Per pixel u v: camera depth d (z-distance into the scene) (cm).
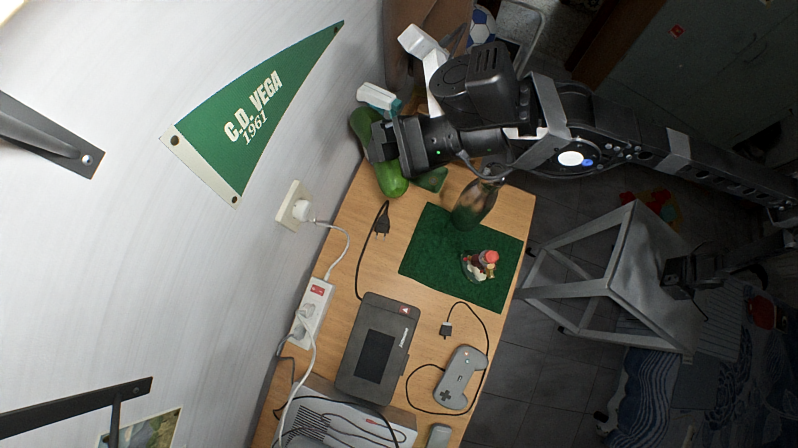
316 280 56.6
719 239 151.4
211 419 34.1
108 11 8.9
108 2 8.6
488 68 18.5
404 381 54.8
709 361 79.4
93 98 10.5
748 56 66.3
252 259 38.4
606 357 128.3
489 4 127.1
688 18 71.8
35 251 8.9
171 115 17.5
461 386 52.6
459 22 42.4
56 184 9.7
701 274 43.9
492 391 124.0
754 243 29.0
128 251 16.9
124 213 15.8
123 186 15.1
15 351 7.7
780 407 67.7
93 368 13.7
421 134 27.3
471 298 59.9
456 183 68.1
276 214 41.6
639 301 56.8
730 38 66.1
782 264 114.5
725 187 18.8
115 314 16.1
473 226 58.5
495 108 20.6
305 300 55.3
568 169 23.2
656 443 70.3
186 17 14.4
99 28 8.9
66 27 7.1
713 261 40.9
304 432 42.6
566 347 130.4
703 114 107.5
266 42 24.6
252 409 50.1
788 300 107.1
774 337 78.2
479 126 23.4
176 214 21.7
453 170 69.1
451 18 41.5
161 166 18.3
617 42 116.9
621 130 18.8
